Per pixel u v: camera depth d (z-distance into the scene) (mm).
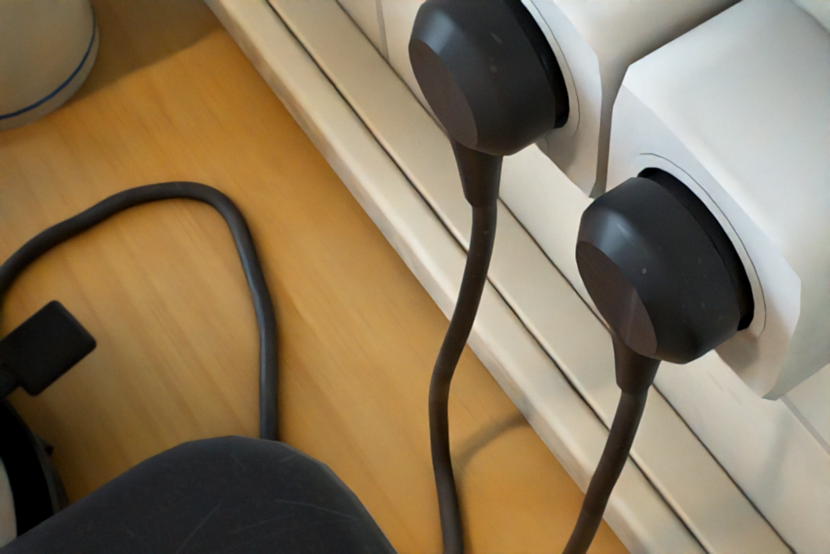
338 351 558
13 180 590
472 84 322
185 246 578
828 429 417
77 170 593
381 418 545
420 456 538
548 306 538
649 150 311
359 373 554
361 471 535
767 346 314
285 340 559
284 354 556
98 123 605
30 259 569
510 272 544
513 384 530
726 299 301
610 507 507
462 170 368
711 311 300
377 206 561
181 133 603
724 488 506
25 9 556
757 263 296
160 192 583
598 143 333
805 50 305
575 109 333
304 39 594
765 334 312
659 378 517
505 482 534
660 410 519
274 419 537
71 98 611
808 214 286
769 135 295
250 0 603
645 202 302
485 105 324
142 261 574
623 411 374
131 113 608
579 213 496
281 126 606
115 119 606
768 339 312
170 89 614
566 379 526
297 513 184
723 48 306
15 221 581
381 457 538
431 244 549
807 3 308
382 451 539
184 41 626
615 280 306
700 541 498
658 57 306
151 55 622
